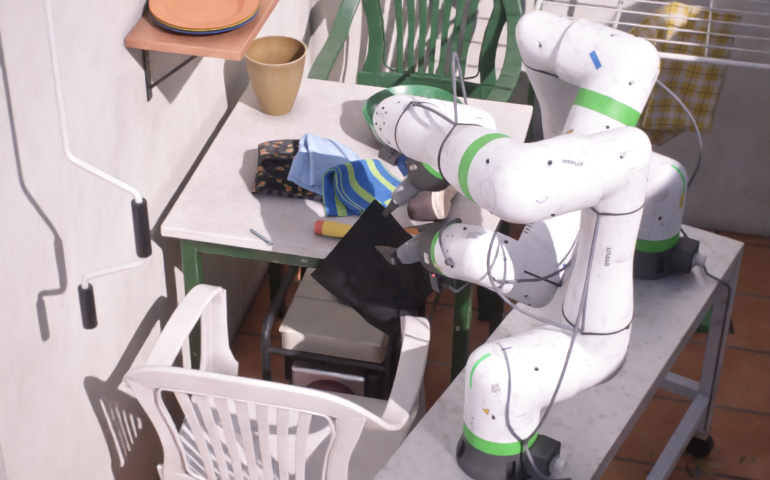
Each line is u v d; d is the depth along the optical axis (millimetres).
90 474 3048
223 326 3185
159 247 3279
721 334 3218
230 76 3626
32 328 2655
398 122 2641
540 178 2302
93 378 2989
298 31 4210
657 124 3742
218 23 2894
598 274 2508
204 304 3064
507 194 2300
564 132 2772
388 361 3408
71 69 2667
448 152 2458
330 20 4315
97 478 3092
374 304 3098
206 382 2602
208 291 3097
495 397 2541
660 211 3066
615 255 2482
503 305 3857
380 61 4176
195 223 3151
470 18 4081
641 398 2843
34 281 2635
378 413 3129
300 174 3217
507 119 3520
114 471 3190
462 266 2693
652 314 3057
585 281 2381
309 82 3657
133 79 2980
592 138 2380
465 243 2687
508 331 3006
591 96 2736
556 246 2743
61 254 2739
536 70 2878
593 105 2730
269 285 3997
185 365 3589
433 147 2526
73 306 2832
